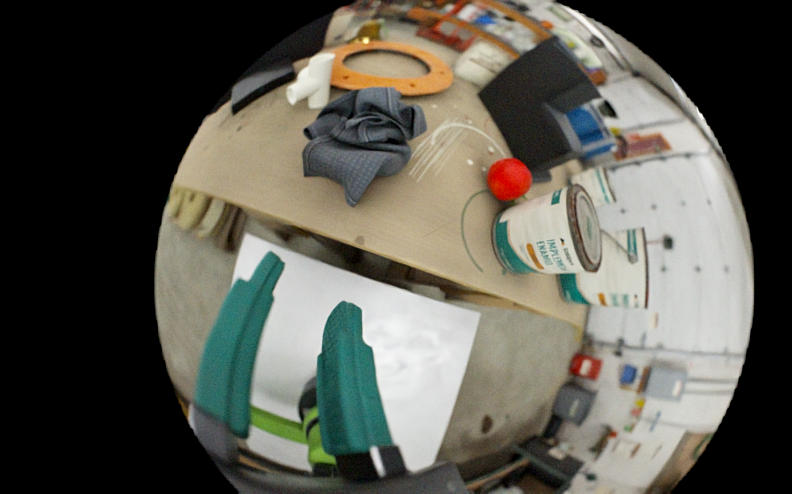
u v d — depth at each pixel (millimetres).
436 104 198
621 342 1680
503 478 1005
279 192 112
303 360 245
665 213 1288
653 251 1495
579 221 147
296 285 245
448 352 402
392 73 152
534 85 155
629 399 1289
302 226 136
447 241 213
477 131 239
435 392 385
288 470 393
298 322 245
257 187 95
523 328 1410
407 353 353
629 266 207
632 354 1510
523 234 199
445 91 205
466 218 226
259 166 90
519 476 1089
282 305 229
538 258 198
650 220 1544
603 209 2337
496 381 1272
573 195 154
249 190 89
